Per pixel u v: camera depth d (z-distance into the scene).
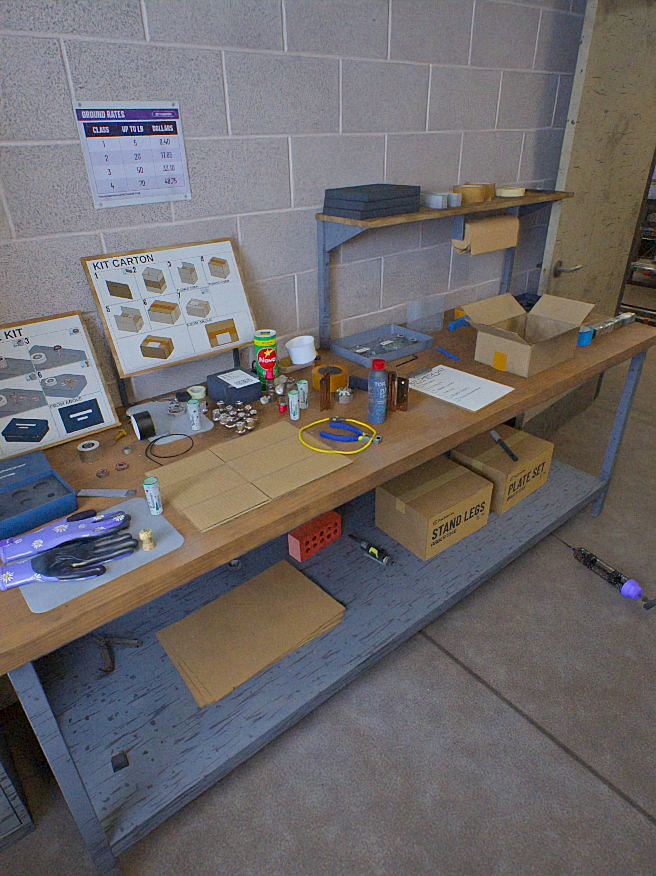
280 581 1.936
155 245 1.524
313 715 1.731
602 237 2.784
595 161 2.446
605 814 1.470
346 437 1.409
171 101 1.410
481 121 2.142
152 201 1.472
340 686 1.638
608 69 2.248
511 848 1.404
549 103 2.359
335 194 1.699
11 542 1.041
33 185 1.293
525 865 1.372
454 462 2.266
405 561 2.046
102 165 1.365
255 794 1.528
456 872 1.361
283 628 1.753
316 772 1.577
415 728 1.688
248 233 1.690
